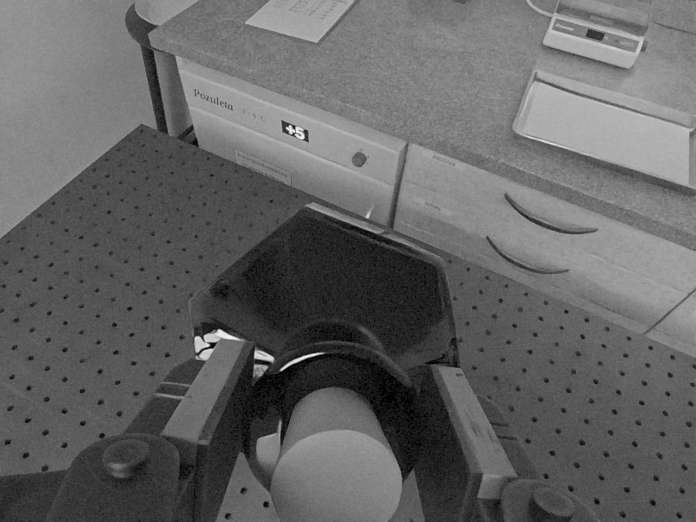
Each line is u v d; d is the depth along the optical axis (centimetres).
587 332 57.1
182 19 90.0
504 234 85.1
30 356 52.3
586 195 68.0
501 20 95.2
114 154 71.2
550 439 49.5
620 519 45.3
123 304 56.5
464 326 56.9
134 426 7.1
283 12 92.1
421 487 9.1
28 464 45.8
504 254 84.8
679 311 78.6
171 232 63.1
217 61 83.7
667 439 50.0
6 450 46.4
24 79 117.9
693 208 67.0
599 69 86.5
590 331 57.2
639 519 45.4
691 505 46.3
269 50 85.0
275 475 7.2
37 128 126.5
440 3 98.0
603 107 79.4
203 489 6.6
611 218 68.7
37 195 134.9
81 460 5.5
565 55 88.7
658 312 80.9
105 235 62.3
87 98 136.7
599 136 74.9
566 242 79.7
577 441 49.5
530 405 51.6
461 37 90.6
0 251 60.1
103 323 54.9
